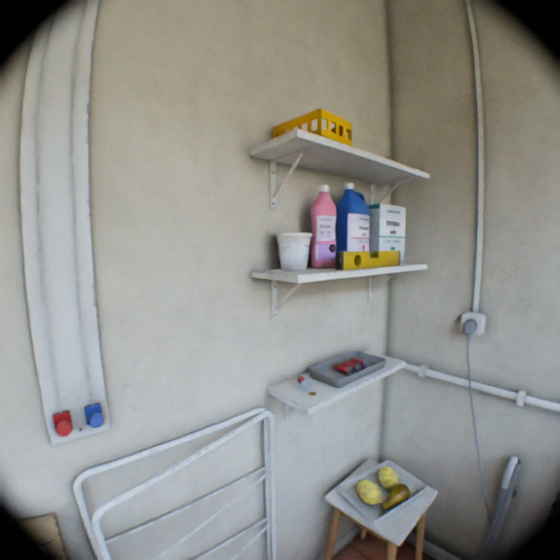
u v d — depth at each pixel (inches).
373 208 41.17
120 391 25.51
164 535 28.86
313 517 44.26
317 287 40.04
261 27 30.97
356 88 41.76
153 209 26.07
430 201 44.52
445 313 44.27
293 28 33.73
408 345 49.25
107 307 24.39
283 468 39.03
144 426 27.06
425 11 40.70
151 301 26.68
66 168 21.13
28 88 18.65
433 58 41.24
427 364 46.97
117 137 23.57
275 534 36.53
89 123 22.11
